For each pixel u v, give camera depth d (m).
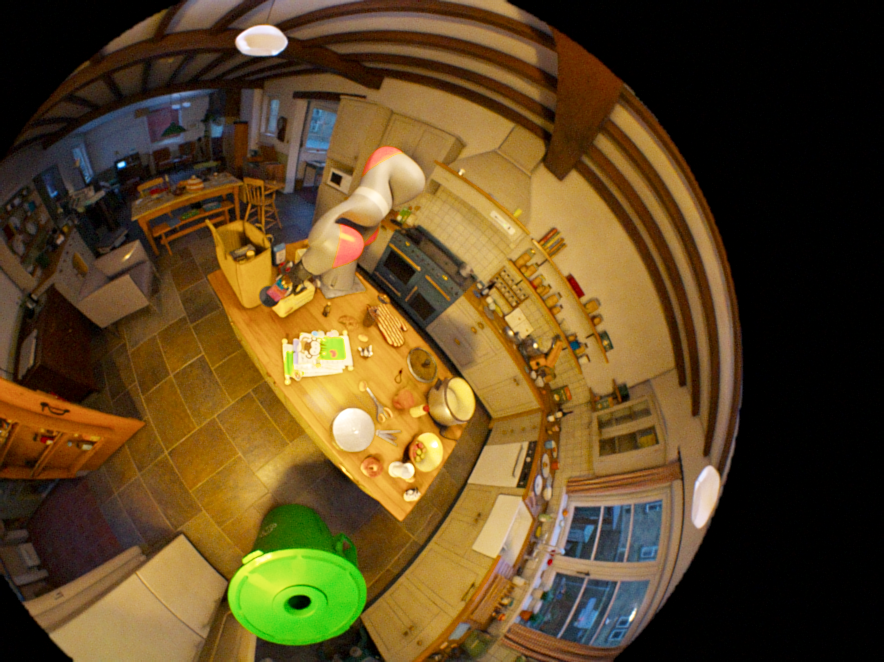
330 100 1.228
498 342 1.666
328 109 2.003
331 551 0.642
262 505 1.260
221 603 0.700
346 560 0.621
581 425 1.202
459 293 1.736
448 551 1.095
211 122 2.257
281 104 1.540
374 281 2.630
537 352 1.473
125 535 0.658
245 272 0.682
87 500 0.586
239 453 1.382
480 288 1.823
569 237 0.828
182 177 2.952
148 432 1.150
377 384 0.961
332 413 0.841
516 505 0.967
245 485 1.288
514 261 1.444
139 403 1.202
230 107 1.729
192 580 0.585
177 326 1.594
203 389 1.477
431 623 0.538
